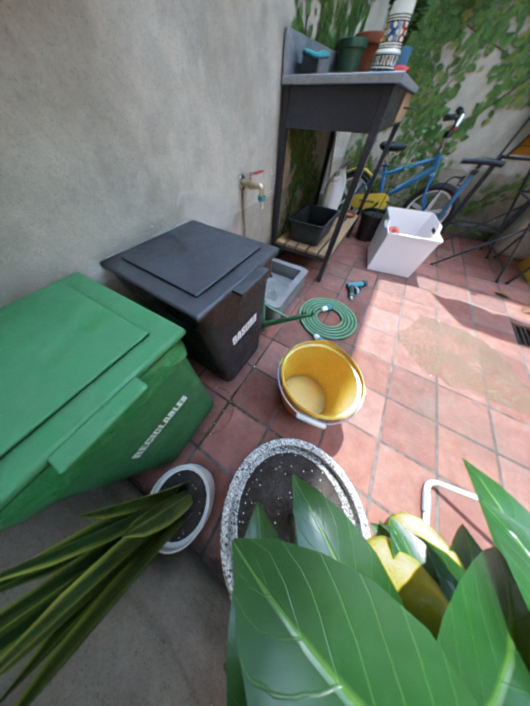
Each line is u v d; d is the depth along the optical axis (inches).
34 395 8.61
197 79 17.57
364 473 23.15
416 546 3.85
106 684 8.17
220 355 20.57
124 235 18.24
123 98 14.03
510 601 2.40
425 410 28.06
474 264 54.48
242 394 29.16
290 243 45.30
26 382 9.00
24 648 4.99
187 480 18.44
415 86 32.74
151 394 11.82
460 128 50.96
